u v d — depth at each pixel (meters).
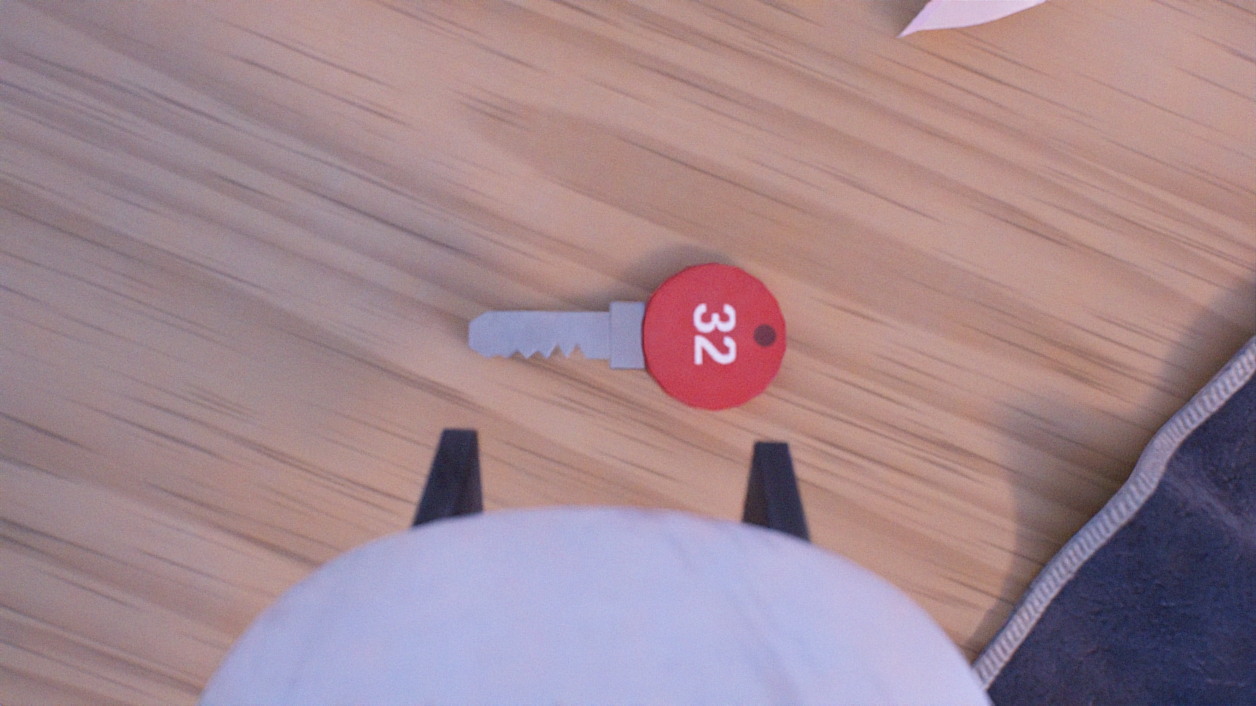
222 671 0.067
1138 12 0.152
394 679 0.055
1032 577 0.141
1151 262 0.148
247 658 0.064
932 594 0.139
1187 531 0.126
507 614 0.058
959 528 0.141
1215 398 0.141
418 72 0.141
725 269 0.137
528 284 0.139
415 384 0.136
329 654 0.059
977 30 0.149
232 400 0.134
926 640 0.068
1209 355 0.147
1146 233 0.148
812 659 0.058
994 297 0.145
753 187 0.144
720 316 0.137
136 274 0.134
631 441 0.138
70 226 0.134
